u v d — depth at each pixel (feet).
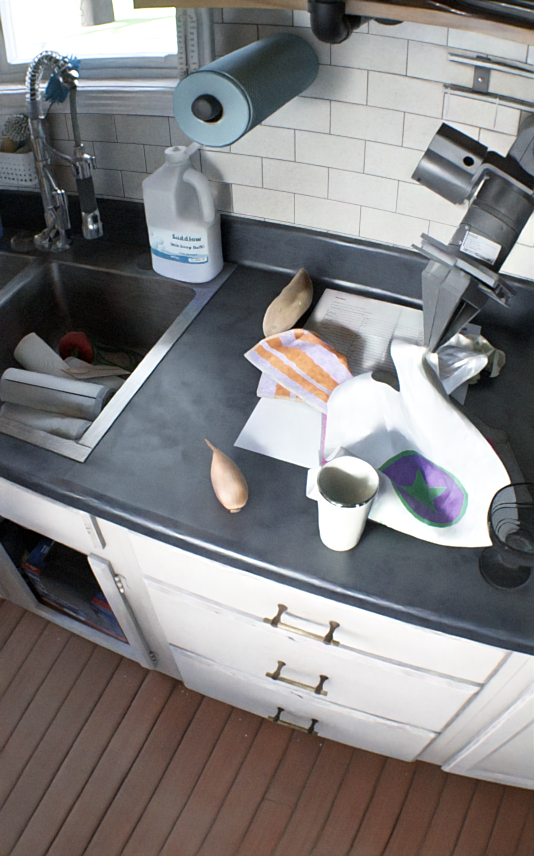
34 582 4.739
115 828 4.125
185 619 3.428
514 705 2.799
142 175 3.961
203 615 3.277
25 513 3.303
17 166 3.984
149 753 4.626
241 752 4.642
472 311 2.164
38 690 4.997
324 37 1.920
